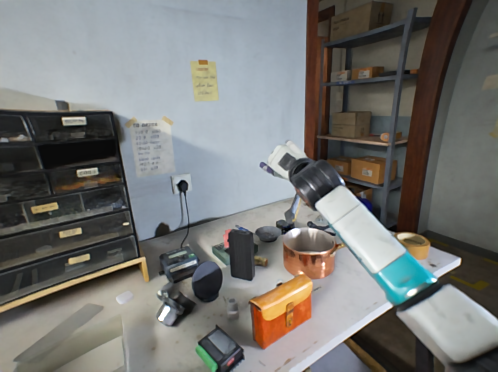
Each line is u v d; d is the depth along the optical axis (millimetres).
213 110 1158
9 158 738
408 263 381
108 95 946
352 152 3009
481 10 2017
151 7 959
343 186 455
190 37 1045
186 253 913
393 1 2414
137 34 953
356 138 2512
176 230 1192
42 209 670
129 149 1018
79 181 718
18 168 656
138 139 1025
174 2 993
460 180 2225
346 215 431
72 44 875
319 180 462
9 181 748
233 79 1176
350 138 2530
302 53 1338
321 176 463
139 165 1048
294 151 600
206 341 599
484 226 2182
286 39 1272
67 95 891
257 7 1162
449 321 339
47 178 660
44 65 855
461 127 2159
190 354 606
